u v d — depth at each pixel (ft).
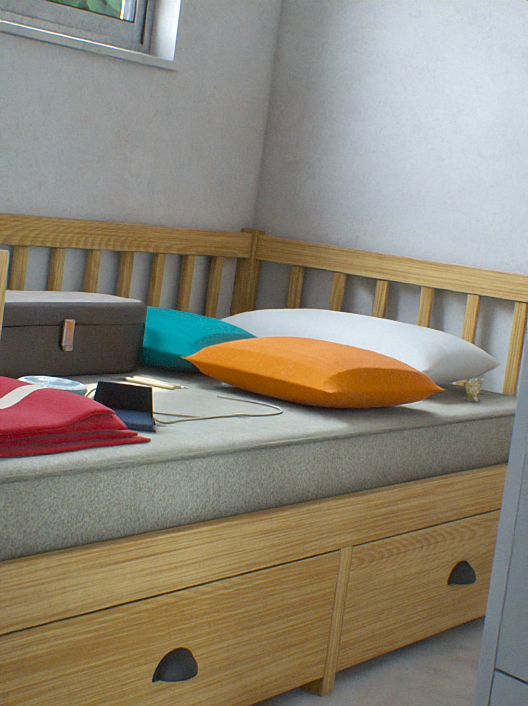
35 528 6.777
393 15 12.491
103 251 11.565
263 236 12.957
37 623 6.732
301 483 8.648
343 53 12.723
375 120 12.589
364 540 9.171
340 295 12.629
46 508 6.818
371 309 12.639
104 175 11.431
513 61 11.988
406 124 12.452
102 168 11.399
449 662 10.074
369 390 9.516
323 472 8.837
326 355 9.562
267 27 12.887
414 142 12.419
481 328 12.162
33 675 6.779
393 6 12.489
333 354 9.602
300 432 8.686
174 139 12.071
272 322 11.330
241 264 13.037
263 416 9.029
